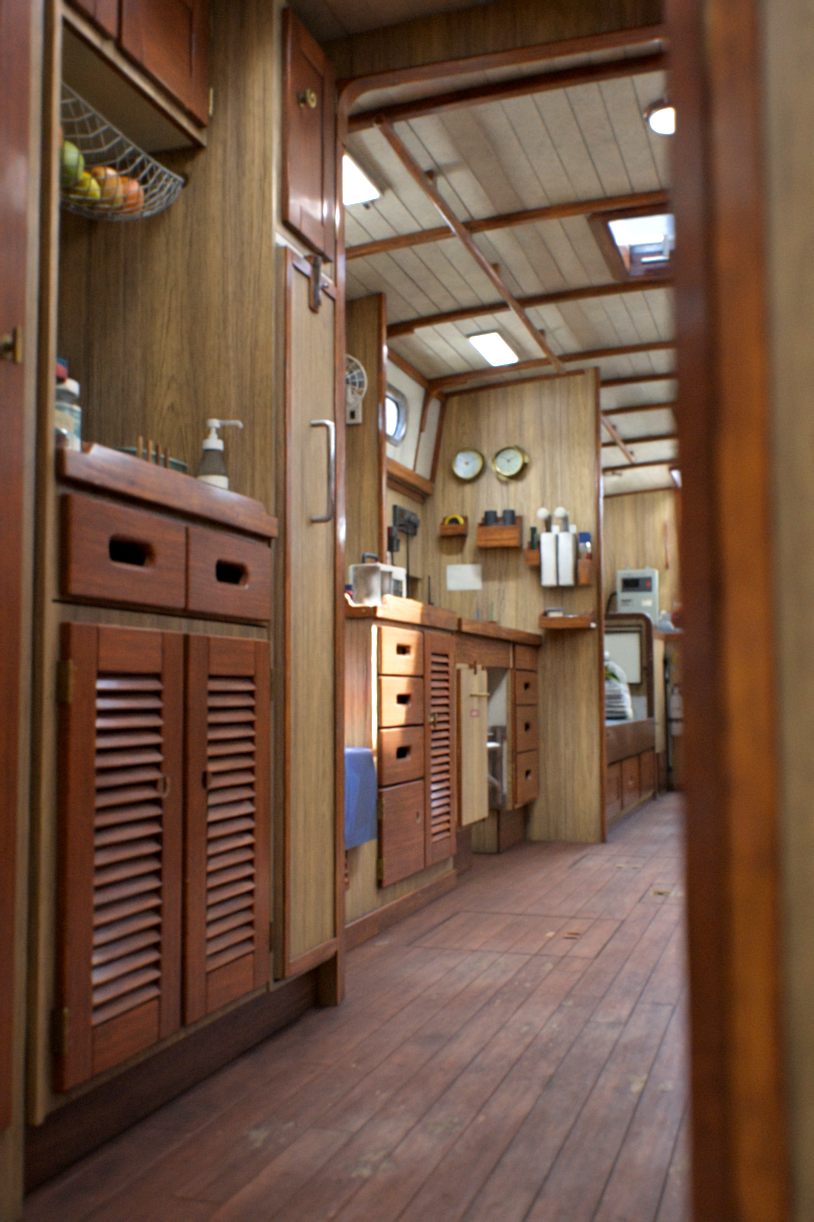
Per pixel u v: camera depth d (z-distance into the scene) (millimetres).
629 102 2735
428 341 4411
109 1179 1482
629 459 6539
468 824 3866
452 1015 2230
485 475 5036
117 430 2186
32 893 1423
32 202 1439
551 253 3658
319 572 2243
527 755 4654
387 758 3069
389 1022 2184
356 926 2840
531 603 4939
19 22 1395
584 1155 1553
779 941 452
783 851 460
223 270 2138
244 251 2127
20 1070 1376
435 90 2657
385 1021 2191
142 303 2187
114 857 1557
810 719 460
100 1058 1513
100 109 2027
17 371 1375
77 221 2243
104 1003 1542
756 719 459
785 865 460
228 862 1865
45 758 1436
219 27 2172
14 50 1385
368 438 3859
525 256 3670
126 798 1588
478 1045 2039
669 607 7725
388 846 3060
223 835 1876
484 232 3464
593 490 4886
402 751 3367
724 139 477
